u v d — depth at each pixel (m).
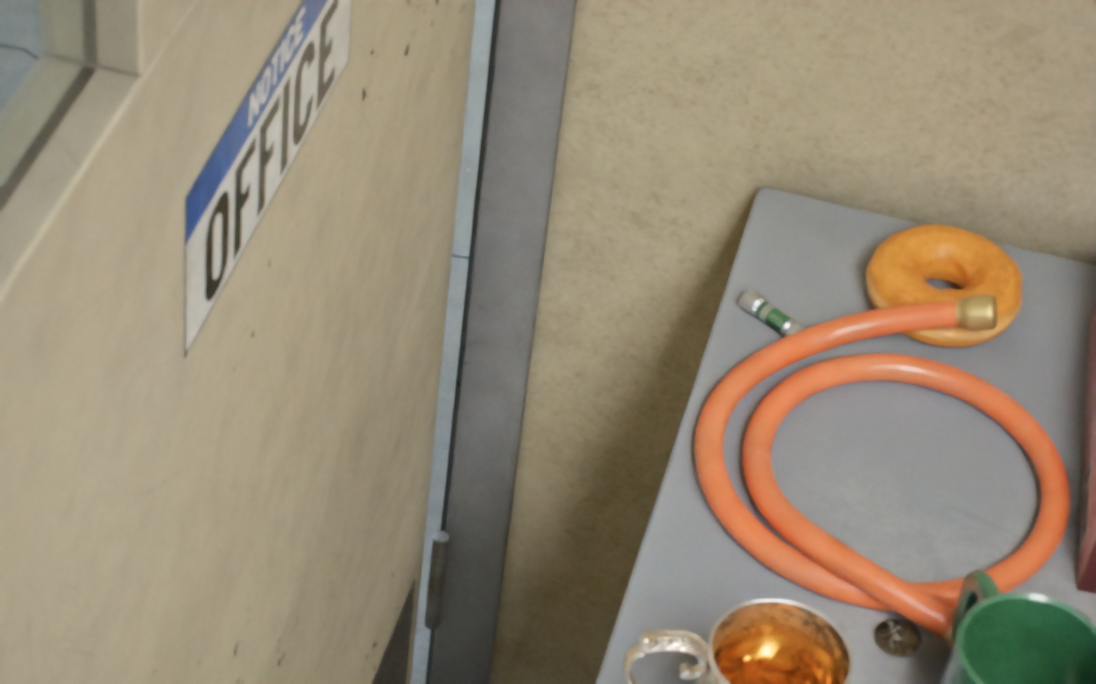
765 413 1.591
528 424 2.013
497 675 2.225
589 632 2.157
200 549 1.345
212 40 1.131
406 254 1.702
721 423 1.584
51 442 1.048
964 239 1.704
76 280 1.027
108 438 1.127
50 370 1.023
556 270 1.900
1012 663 1.434
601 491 2.042
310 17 1.289
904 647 1.481
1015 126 1.713
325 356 1.531
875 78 1.716
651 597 1.496
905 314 1.639
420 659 2.386
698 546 1.529
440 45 1.638
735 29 1.718
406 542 2.001
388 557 1.935
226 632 1.455
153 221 1.111
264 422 1.416
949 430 1.622
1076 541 1.562
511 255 1.885
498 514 2.072
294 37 1.268
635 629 1.477
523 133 1.807
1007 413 1.616
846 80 1.723
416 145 1.643
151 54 1.049
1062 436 1.628
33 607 1.080
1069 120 1.699
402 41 1.522
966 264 1.694
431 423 1.975
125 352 1.119
